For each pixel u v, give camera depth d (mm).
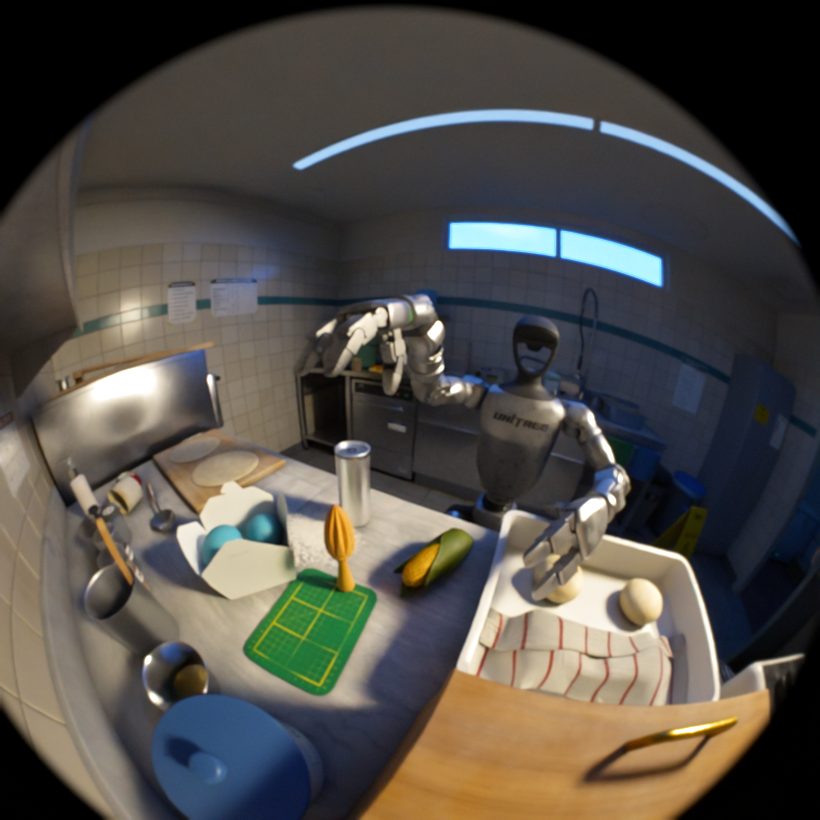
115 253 599
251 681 212
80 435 418
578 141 337
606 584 328
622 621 257
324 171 995
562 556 293
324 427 2807
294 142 622
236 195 1044
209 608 291
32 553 135
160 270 931
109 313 762
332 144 689
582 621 278
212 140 383
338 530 282
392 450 2143
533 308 1679
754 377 520
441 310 2062
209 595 311
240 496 373
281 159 764
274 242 1557
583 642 219
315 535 456
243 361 1802
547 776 51
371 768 136
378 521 500
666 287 976
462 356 2164
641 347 1317
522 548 425
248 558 285
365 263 2157
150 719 110
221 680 201
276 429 2334
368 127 568
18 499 137
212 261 1217
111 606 182
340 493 450
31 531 156
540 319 464
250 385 1938
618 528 1401
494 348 1993
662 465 1525
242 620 288
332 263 2196
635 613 240
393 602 343
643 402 1474
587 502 287
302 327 2213
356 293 2359
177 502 495
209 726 96
